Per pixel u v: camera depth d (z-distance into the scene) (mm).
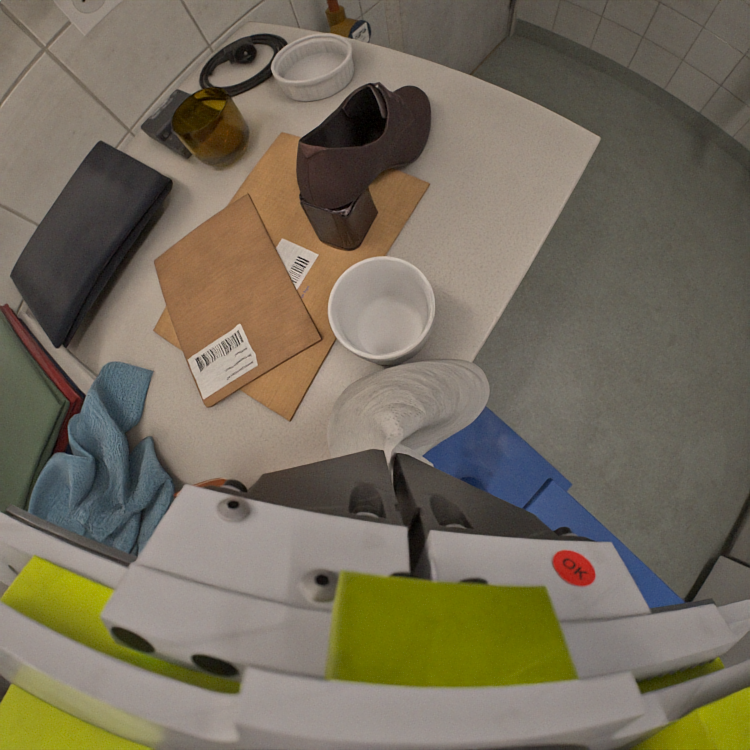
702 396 1161
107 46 315
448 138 395
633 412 1186
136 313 410
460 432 1228
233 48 416
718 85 982
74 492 322
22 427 314
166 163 434
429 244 382
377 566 57
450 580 57
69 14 237
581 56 1326
